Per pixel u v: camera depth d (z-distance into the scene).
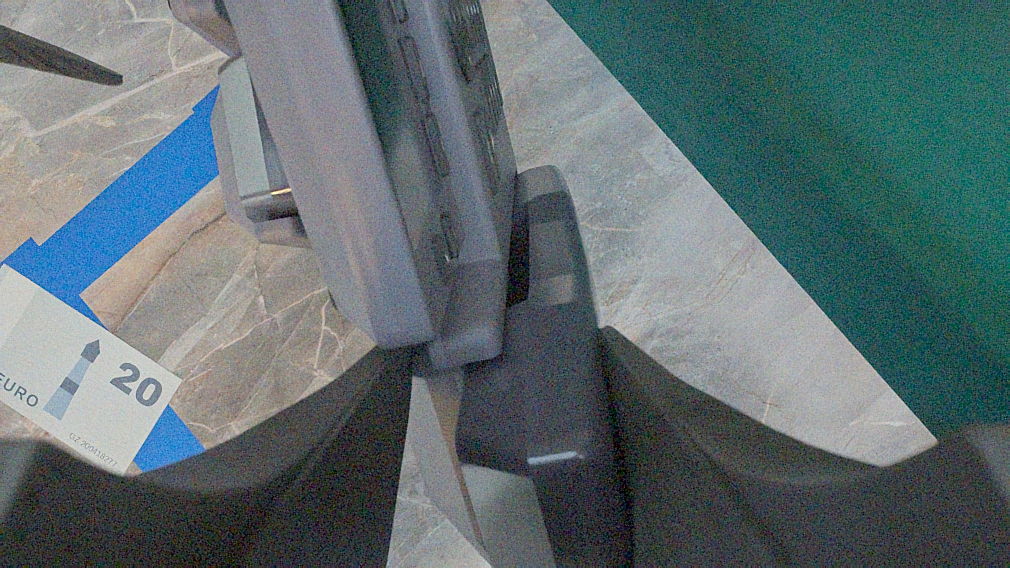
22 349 0.432
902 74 0.349
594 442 0.115
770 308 0.416
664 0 0.497
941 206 0.413
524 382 0.134
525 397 0.129
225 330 0.428
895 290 0.561
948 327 0.534
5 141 0.435
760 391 0.415
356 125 0.107
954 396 0.638
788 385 0.415
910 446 0.412
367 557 0.112
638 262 0.419
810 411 0.414
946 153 0.370
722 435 0.087
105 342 0.430
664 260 0.418
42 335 0.431
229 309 0.428
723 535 0.074
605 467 0.115
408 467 0.423
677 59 0.558
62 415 0.430
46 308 0.431
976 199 0.380
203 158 0.429
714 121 0.595
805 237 0.632
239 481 0.067
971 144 0.348
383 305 0.118
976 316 0.484
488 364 0.147
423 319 0.119
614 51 0.661
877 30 0.339
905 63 0.341
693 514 0.085
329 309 0.426
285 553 0.073
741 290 0.416
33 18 0.435
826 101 0.426
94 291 0.431
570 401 0.125
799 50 0.407
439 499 0.171
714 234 0.417
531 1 0.423
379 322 0.119
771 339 0.415
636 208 0.419
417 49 0.153
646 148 0.419
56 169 0.433
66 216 0.433
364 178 0.110
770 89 0.472
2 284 0.433
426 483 0.173
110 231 0.431
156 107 0.431
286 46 0.103
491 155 0.192
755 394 0.415
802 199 0.571
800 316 0.415
